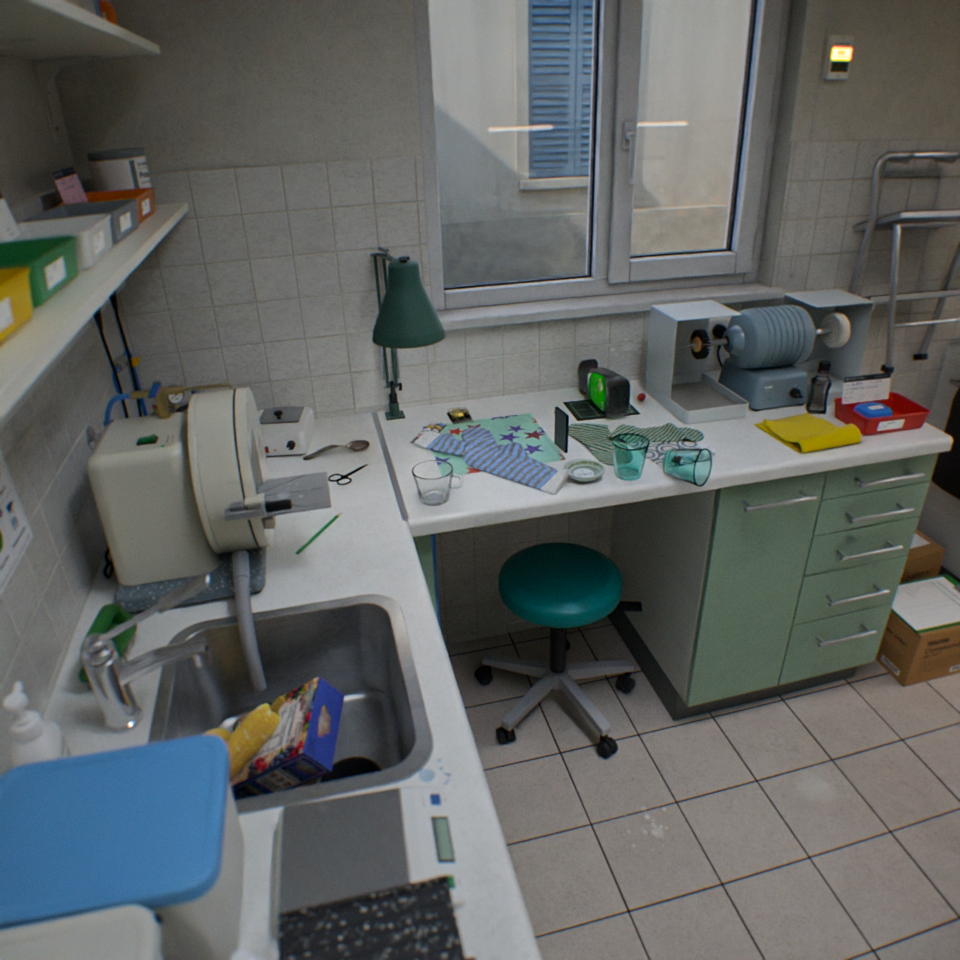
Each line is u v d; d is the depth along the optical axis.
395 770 0.945
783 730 2.101
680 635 2.023
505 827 1.855
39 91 1.396
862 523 1.873
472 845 0.847
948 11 1.891
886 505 1.865
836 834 1.789
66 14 0.836
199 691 1.220
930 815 1.818
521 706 2.083
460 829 0.867
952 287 2.314
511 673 2.359
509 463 1.692
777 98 1.965
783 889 1.669
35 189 1.321
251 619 1.202
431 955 0.644
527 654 2.437
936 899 1.619
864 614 2.050
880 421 1.775
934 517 2.588
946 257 2.254
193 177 1.653
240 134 1.642
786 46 1.908
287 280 1.813
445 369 2.026
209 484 1.180
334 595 1.290
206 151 1.641
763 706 2.188
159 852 0.670
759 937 1.572
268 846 0.851
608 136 1.908
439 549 2.302
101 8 1.378
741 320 1.918
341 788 0.922
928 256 2.236
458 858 0.815
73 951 0.585
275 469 1.737
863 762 1.982
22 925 0.610
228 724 1.279
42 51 1.223
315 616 1.255
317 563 1.381
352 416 2.009
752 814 1.856
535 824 1.860
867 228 2.037
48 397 1.247
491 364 2.052
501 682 2.325
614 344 2.116
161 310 1.772
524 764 2.034
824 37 1.850
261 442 1.426
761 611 1.933
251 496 1.201
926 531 2.635
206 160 1.650
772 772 1.971
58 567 1.188
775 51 1.882
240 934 0.756
